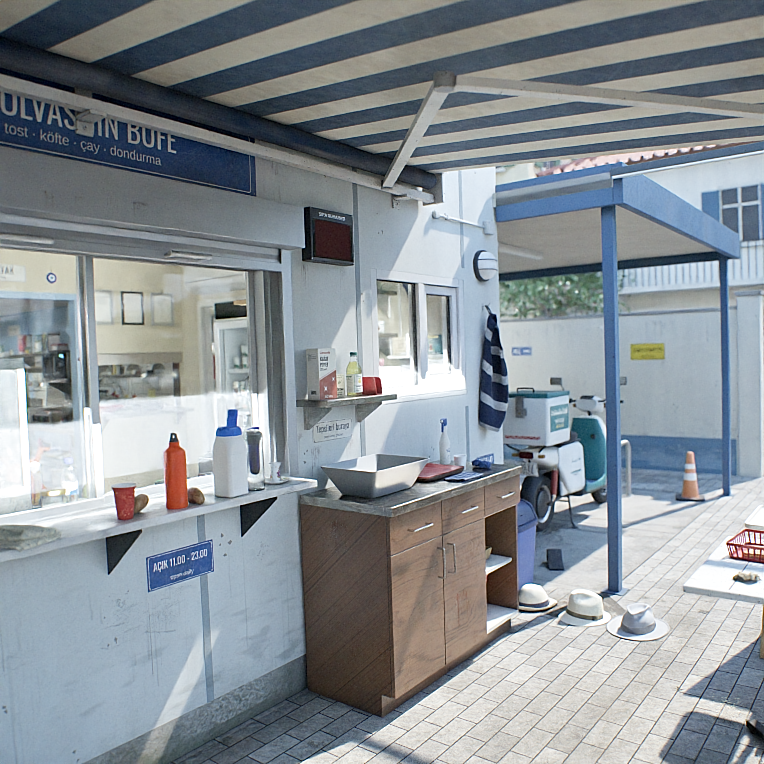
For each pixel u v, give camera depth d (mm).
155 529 2508
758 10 1621
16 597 2106
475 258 4291
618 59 1990
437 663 3034
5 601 2079
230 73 2242
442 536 3068
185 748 2597
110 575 2363
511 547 3690
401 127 2839
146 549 2477
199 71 2231
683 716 2737
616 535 4188
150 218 2301
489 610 3692
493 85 1953
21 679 2112
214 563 2719
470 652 3394
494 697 2975
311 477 3157
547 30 1815
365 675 2880
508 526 3695
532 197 4326
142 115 2362
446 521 3092
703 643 3418
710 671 3113
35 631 2151
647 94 2022
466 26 1813
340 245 3225
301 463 3107
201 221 2467
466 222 4203
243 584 2836
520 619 3850
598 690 2994
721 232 6061
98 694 2319
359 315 3427
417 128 2384
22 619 2119
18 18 1817
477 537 3308
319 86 2346
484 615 3363
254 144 2769
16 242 2024
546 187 4265
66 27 1875
